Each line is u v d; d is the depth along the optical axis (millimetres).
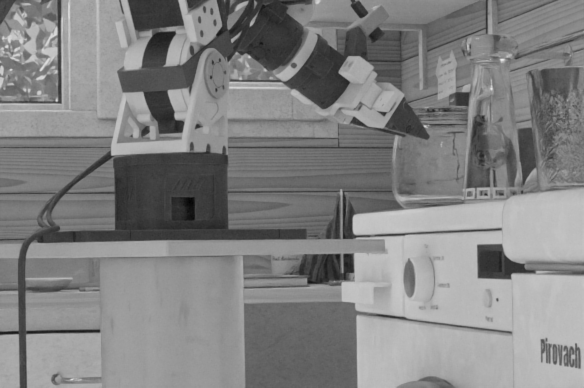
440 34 3099
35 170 3151
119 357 1281
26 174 3146
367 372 1851
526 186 1762
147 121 1332
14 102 3162
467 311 1504
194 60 1308
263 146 3272
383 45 3345
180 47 1306
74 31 3179
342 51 3322
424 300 1609
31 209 3146
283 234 1310
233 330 1297
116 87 3176
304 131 3294
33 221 3146
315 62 1497
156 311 1267
